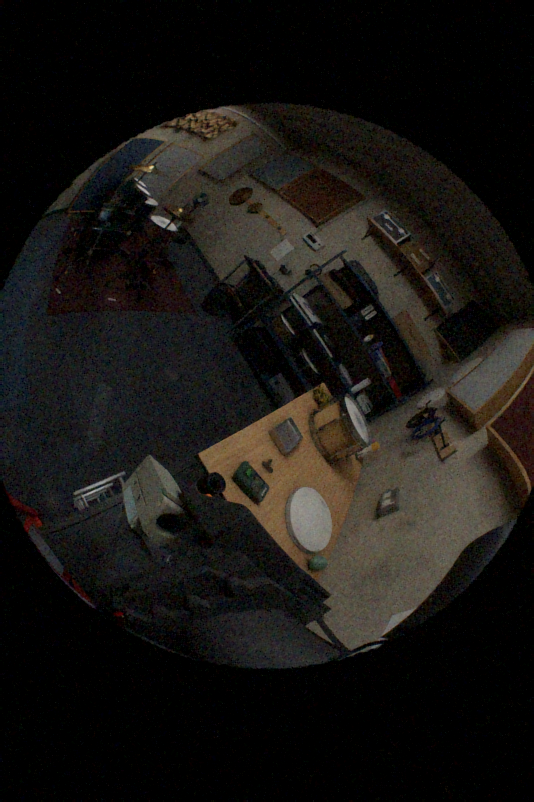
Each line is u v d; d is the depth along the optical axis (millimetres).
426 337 2197
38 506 431
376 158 1220
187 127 821
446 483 622
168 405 1637
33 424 660
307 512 701
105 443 1081
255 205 2765
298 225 2629
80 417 1003
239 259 3120
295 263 2771
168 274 2460
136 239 2240
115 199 1747
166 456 1399
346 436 976
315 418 1103
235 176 2702
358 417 1108
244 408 2332
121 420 1255
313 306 2780
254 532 82
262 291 3049
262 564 82
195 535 408
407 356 2331
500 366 738
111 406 1236
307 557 596
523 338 541
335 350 2509
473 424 752
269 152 2248
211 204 3174
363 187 2024
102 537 243
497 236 436
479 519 295
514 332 729
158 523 117
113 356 1410
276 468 750
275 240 2822
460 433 833
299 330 2832
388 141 561
